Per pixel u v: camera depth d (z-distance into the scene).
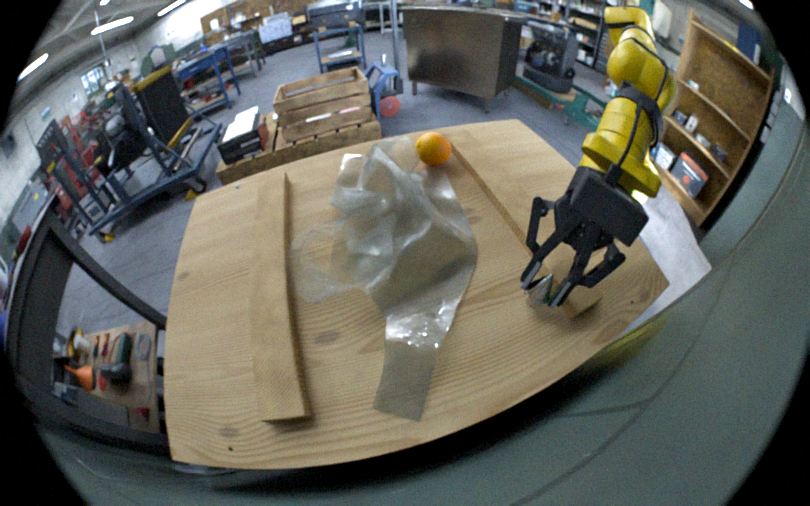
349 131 1.576
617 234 0.165
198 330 0.292
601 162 0.197
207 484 0.193
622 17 0.255
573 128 1.847
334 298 0.330
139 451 0.307
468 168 0.472
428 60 1.851
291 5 4.625
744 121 0.504
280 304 0.301
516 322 0.298
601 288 0.314
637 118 0.148
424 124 1.814
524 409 0.412
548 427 0.218
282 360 0.256
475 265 0.353
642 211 0.147
